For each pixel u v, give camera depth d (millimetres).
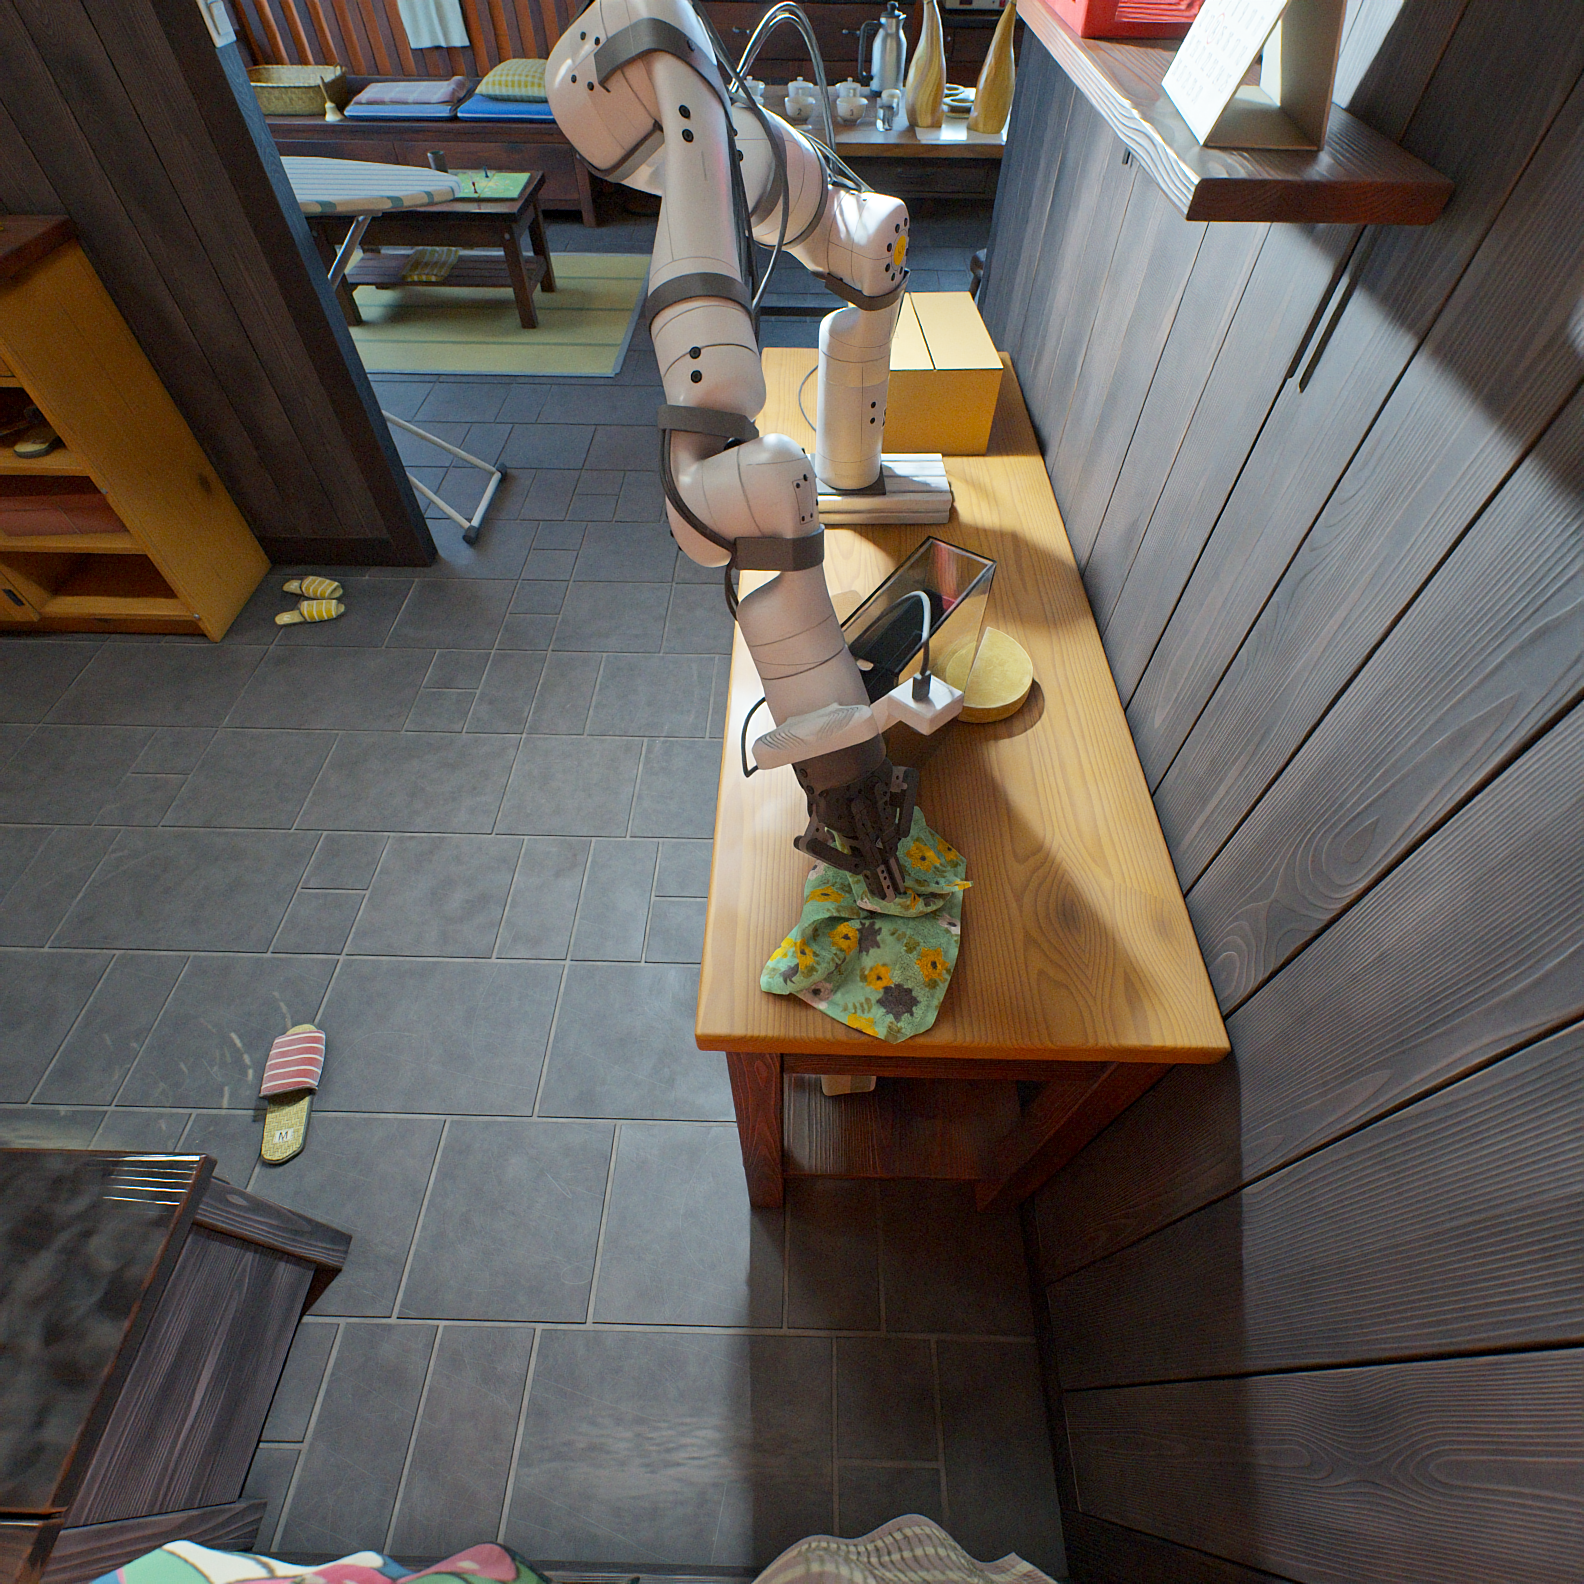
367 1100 1425
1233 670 702
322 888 1694
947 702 509
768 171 692
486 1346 1205
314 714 2002
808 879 766
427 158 3915
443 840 1770
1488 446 445
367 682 2073
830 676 577
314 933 1627
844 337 963
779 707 592
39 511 1905
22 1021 1510
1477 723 448
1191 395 790
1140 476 906
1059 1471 1096
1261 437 668
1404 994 498
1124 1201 907
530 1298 1243
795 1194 1335
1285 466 633
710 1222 1309
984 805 837
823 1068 820
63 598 2126
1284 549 632
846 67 3697
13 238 1594
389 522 2251
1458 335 467
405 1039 1493
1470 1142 446
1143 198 916
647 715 2008
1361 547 545
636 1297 1244
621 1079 1451
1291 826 614
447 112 3810
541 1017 1522
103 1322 846
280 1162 1351
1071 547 1134
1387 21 530
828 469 1106
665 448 527
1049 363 1255
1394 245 521
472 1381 1178
